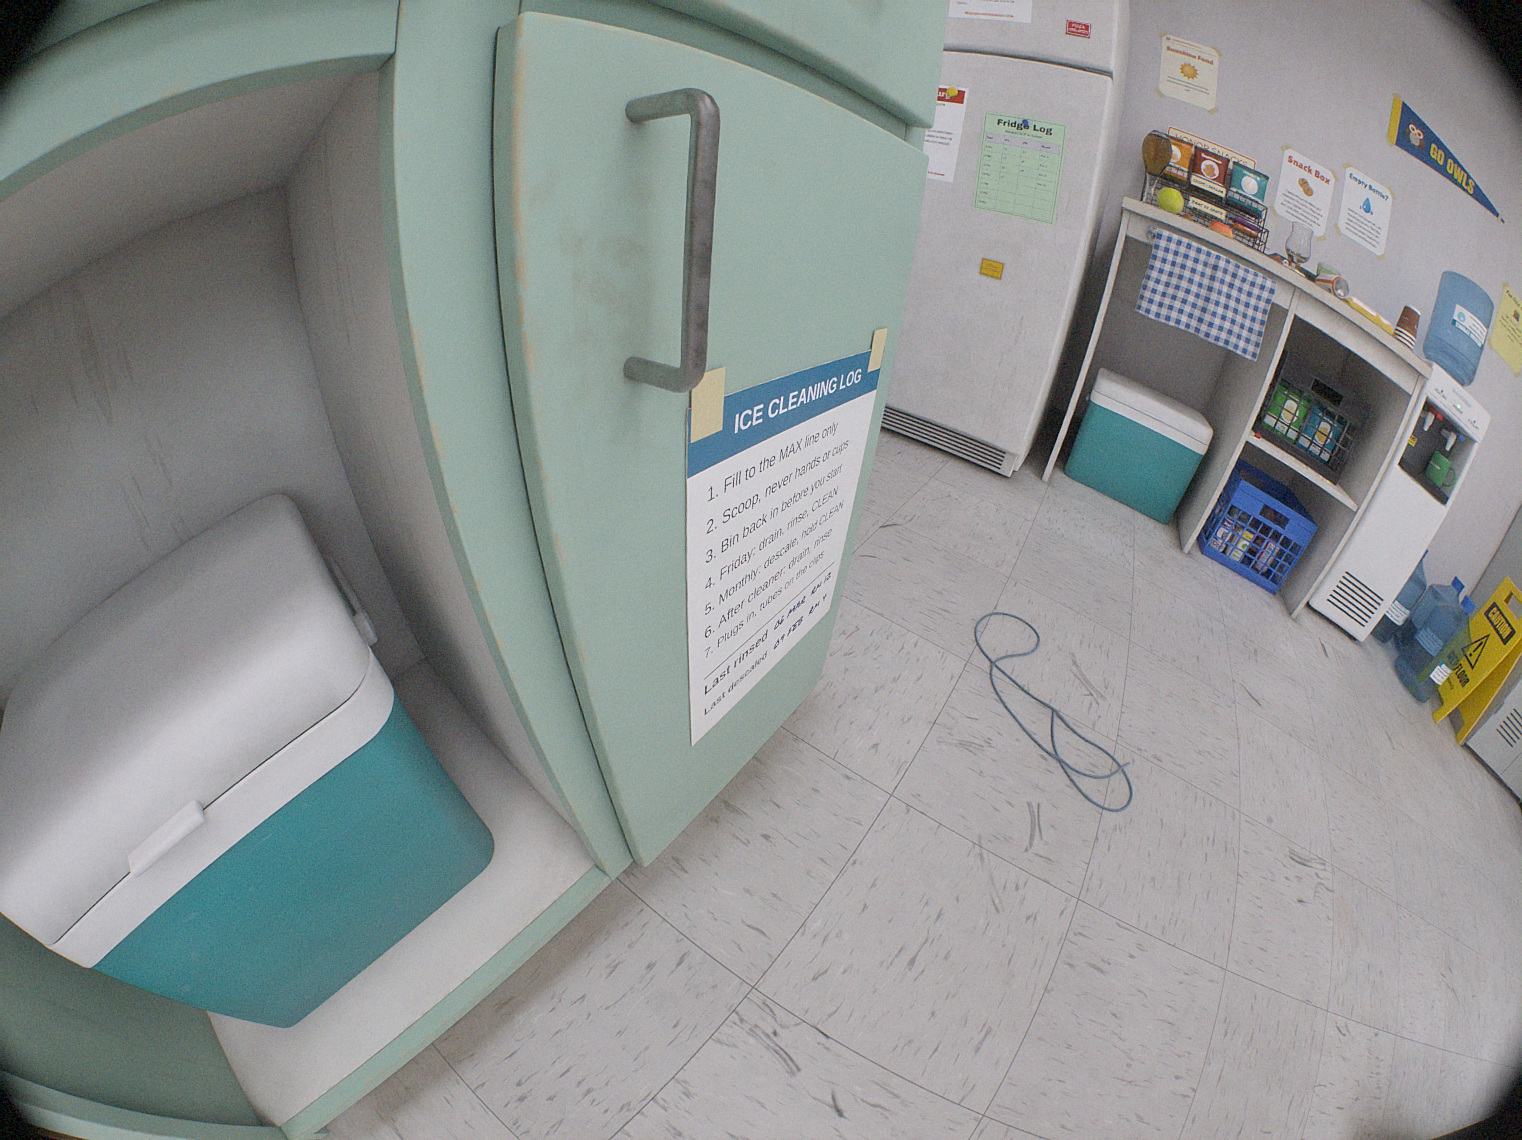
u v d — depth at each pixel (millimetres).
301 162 170
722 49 136
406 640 557
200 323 216
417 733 305
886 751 679
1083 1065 328
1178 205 769
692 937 470
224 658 172
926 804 616
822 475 360
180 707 143
